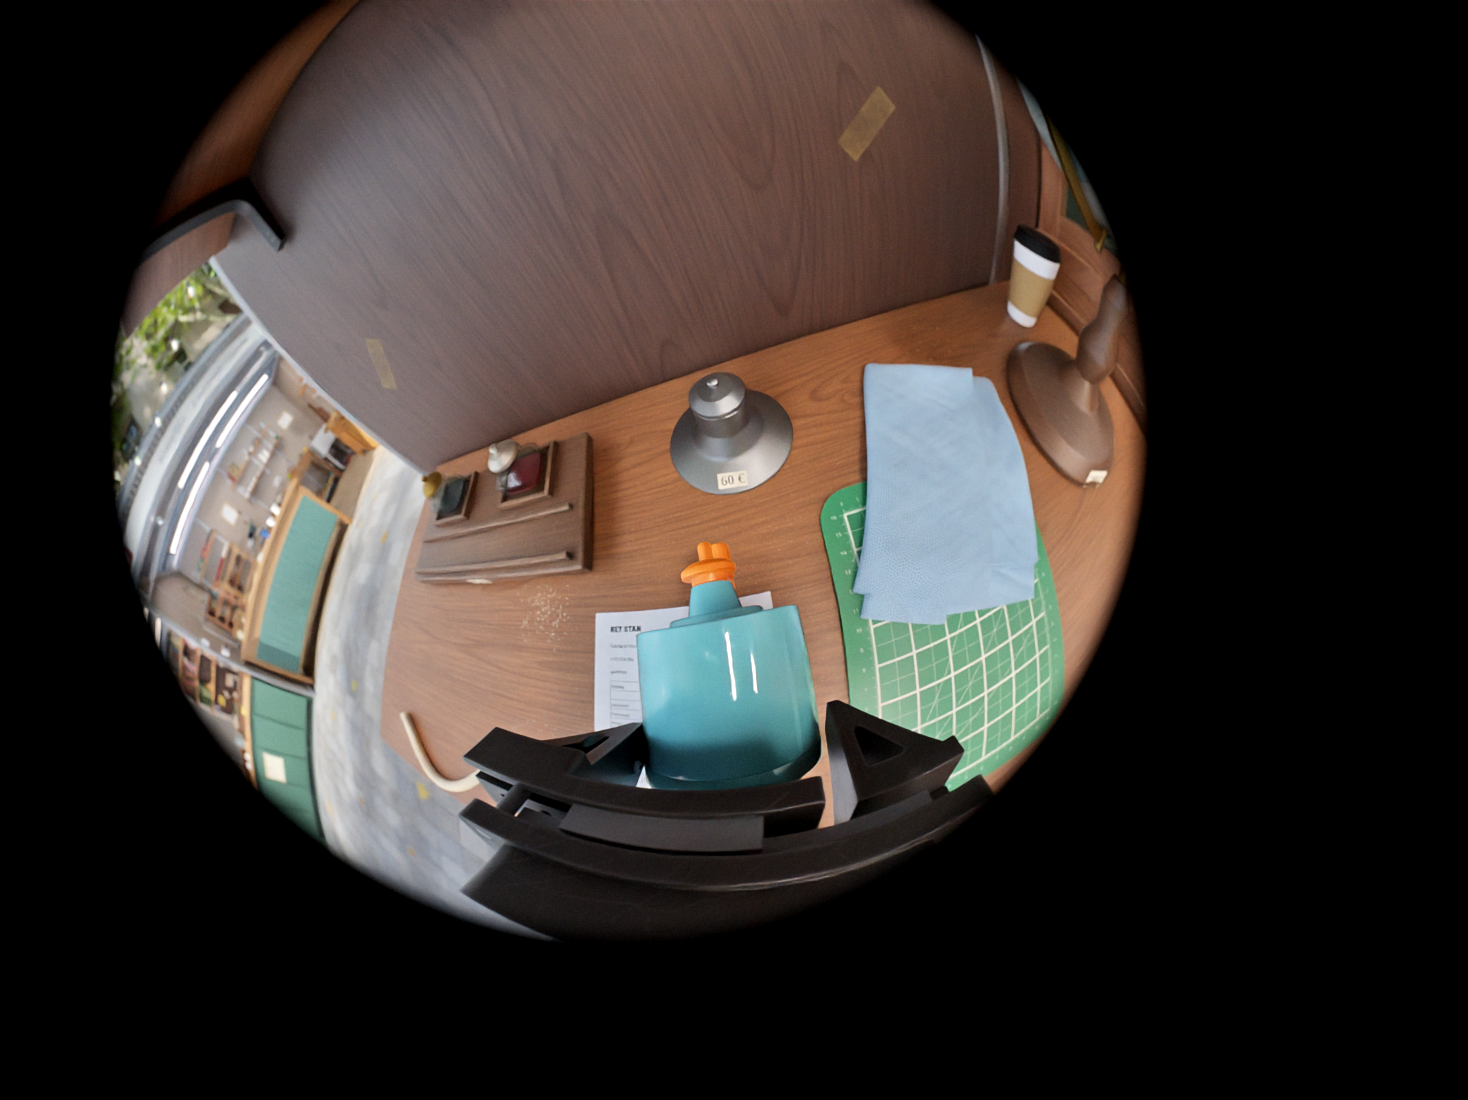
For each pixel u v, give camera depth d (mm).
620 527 238
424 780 547
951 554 101
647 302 259
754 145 150
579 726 142
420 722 166
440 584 280
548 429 362
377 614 1406
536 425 383
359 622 1432
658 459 264
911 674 80
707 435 219
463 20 56
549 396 345
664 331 283
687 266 232
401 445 416
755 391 254
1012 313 136
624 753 59
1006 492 92
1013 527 79
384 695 197
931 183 127
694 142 154
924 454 144
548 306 259
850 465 181
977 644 62
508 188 175
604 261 229
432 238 196
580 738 63
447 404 349
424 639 237
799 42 72
